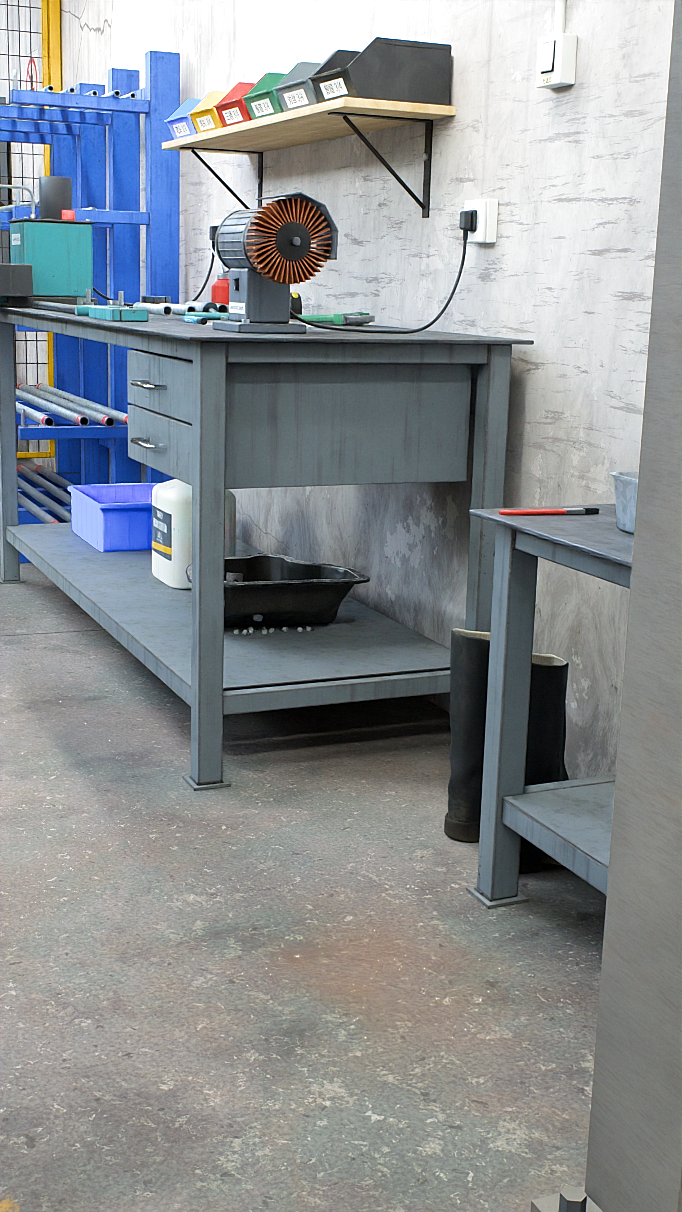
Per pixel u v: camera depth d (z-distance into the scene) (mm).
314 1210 1501
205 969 2015
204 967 2021
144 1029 1850
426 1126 1657
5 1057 1775
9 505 4400
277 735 3052
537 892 2303
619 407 2563
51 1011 1888
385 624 3299
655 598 1333
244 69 4165
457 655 2433
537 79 2676
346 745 3000
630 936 1408
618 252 2535
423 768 2873
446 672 2920
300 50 3779
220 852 2425
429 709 3270
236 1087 1725
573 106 2633
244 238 2661
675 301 1277
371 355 2679
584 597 2708
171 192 4686
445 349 2739
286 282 2619
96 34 5623
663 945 1358
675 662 1312
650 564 1337
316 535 3899
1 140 5788
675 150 1262
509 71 2829
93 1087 1716
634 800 1386
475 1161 1593
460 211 3048
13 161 7226
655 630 1337
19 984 1957
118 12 5321
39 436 4696
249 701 2739
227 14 4264
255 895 2261
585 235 2626
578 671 2744
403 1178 1559
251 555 3385
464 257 2940
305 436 2711
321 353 2637
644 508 1340
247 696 2735
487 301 2968
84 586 3603
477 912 2223
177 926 2145
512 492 2927
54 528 4399
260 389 2654
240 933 2129
